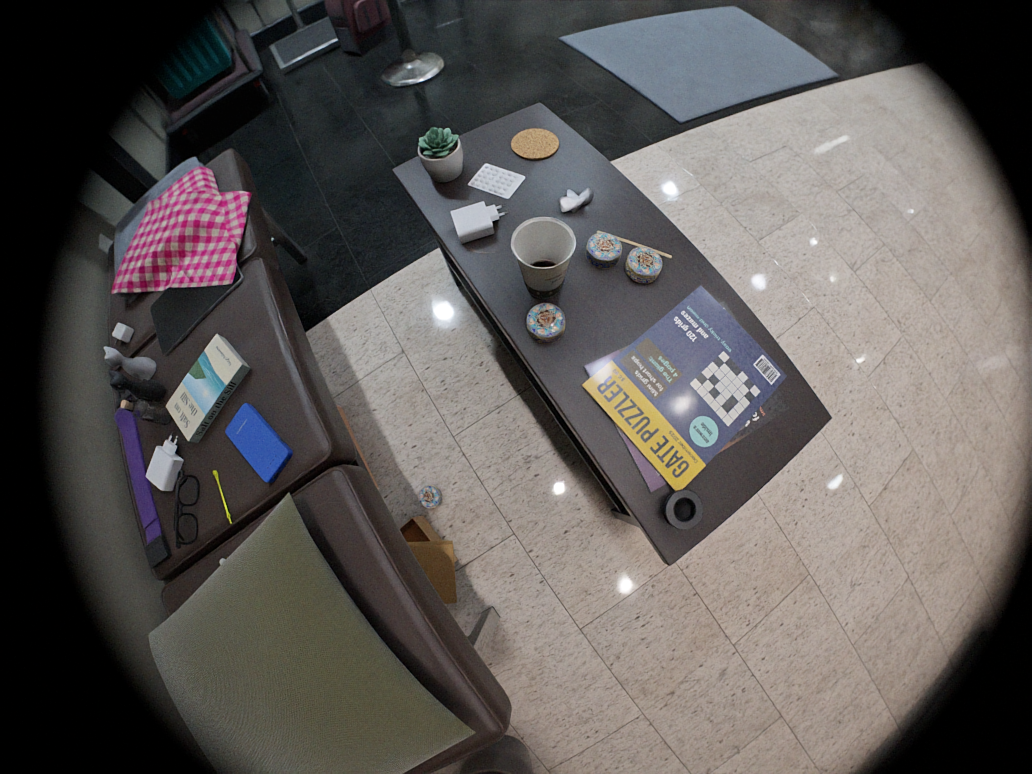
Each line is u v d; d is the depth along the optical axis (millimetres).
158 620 443
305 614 372
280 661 337
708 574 880
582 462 963
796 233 1170
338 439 555
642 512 501
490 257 611
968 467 930
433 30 1575
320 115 1380
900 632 800
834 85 1493
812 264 1134
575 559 898
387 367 1036
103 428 523
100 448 498
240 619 352
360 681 355
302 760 298
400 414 999
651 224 630
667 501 476
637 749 753
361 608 464
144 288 600
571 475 954
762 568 879
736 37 1573
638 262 576
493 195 649
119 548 444
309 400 552
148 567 484
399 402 1008
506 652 834
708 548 899
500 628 851
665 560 483
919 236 1197
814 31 1703
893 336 1062
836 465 949
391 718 346
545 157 673
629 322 577
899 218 1219
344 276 1123
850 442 966
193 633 342
